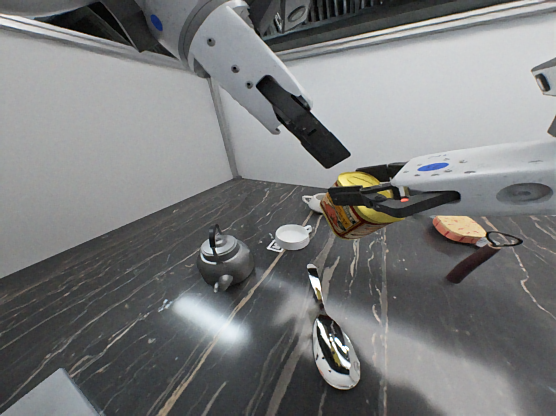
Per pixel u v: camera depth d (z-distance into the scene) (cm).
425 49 55.1
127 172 68.9
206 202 89.8
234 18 11.6
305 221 69.8
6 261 49.3
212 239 37.0
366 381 27.3
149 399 26.4
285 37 114.1
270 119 14.6
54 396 26.4
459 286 41.3
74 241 60.6
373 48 59.6
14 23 40.1
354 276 45.1
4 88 42.6
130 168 69.4
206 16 12.9
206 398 26.3
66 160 54.2
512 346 30.5
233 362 30.0
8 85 42.9
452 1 80.5
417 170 15.7
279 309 38.1
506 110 55.7
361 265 48.3
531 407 24.2
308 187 103.3
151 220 75.3
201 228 68.1
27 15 11.3
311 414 24.5
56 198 54.4
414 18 93.5
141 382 28.2
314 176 99.5
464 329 33.2
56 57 47.8
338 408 24.9
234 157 116.0
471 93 56.6
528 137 57.3
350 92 69.5
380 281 43.4
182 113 81.7
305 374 28.3
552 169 10.0
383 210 14.8
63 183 54.9
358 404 25.1
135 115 66.4
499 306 36.8
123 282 46.2
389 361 29.3
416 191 16.0
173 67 73.4
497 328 33.1
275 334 33.7
